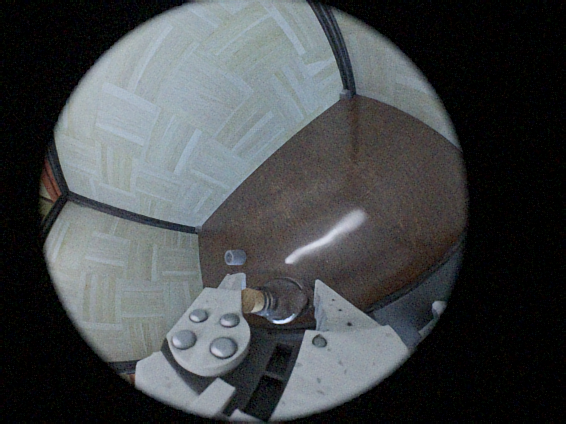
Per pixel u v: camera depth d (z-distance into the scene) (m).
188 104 0.160
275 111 0.228
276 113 0.233
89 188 0.142
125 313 0.122
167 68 0.079
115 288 0.144
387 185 0.115
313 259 0.183
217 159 0.303
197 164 0.293
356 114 0.165
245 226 0.331
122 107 0.086
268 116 0.237
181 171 0.289
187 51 0.066
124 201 0.263
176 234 0.468
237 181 0.397
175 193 0.343
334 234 0.170
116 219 0.256
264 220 0.290
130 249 0.261
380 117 0.119
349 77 0.120
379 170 0.128
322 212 0.197
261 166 0.360
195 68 0.102
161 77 0.088
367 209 0.138
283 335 0.125
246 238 0.315
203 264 0.448
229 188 0.413
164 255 0.366
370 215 0.132
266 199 0.306
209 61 0.099
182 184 0.327
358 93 0.152
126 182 0.222
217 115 0.204
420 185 0.065
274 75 0.149
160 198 0.332
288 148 0.301
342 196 0.176
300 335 0.109
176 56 0.066
